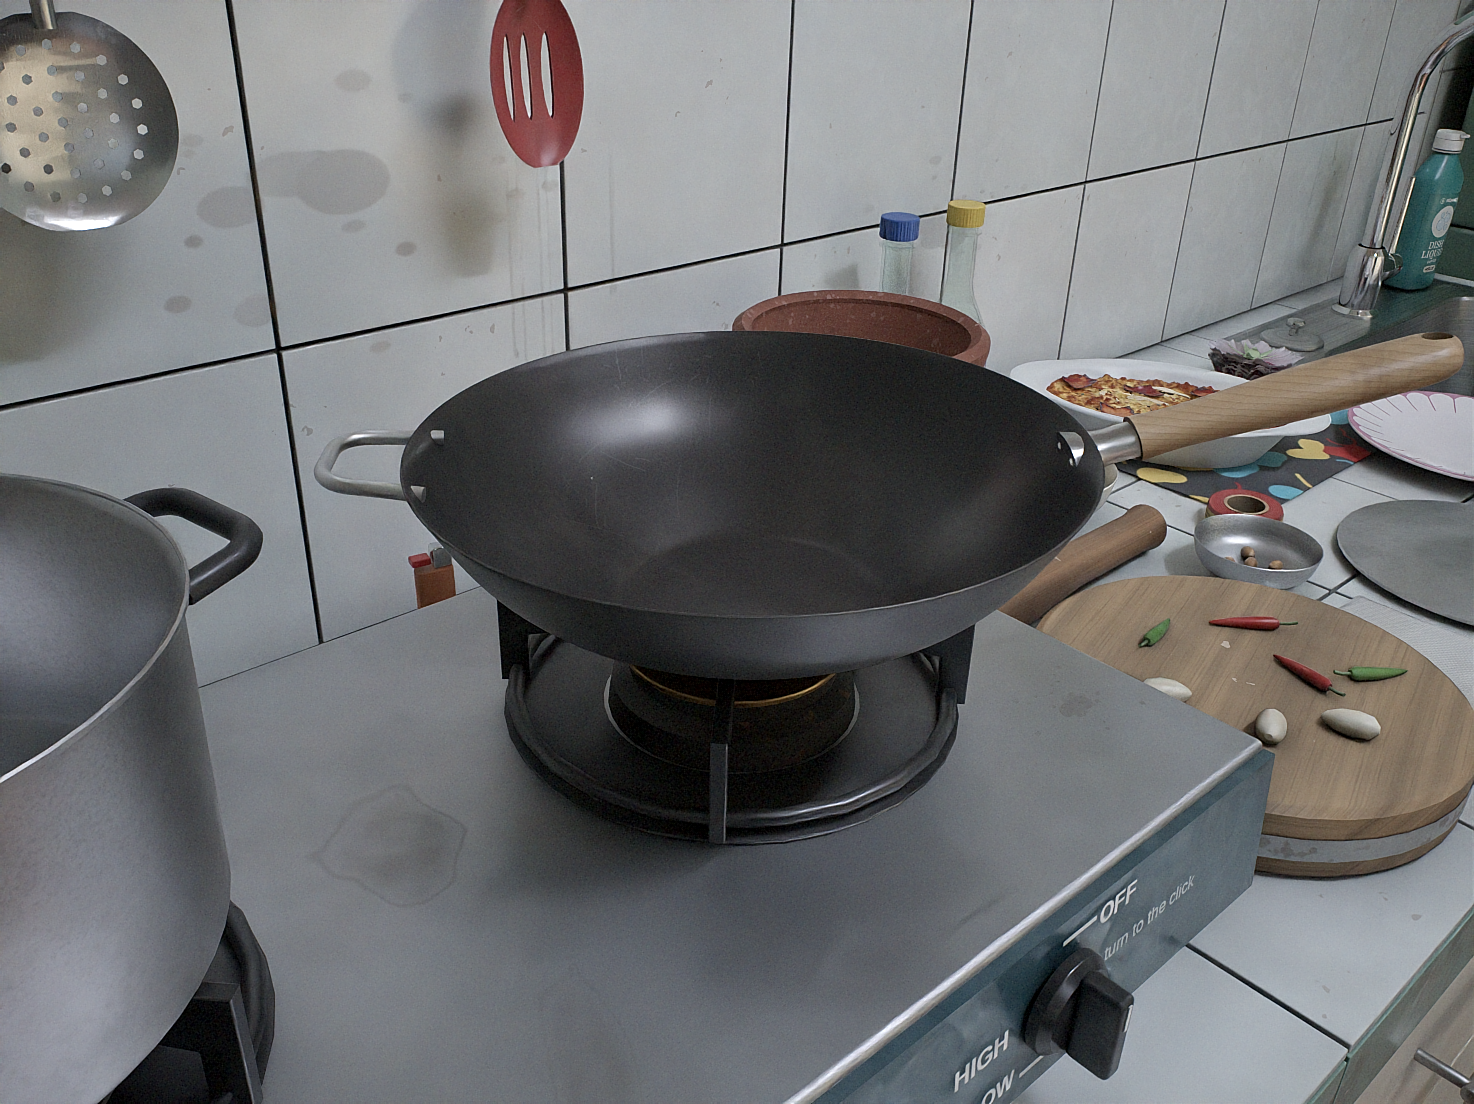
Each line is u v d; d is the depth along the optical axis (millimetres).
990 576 551
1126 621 796
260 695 606
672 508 650
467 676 625
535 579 562
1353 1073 584
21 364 640
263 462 748
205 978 449
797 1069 424
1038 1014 488
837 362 678
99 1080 337
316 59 683
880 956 470
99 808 315
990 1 1025
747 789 552
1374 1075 626
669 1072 422
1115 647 769
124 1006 339
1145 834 537
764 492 661
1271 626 787
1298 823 638
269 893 490
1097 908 510
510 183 791
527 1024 438
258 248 699
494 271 806
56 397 661
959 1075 471
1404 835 648
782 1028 439
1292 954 609
